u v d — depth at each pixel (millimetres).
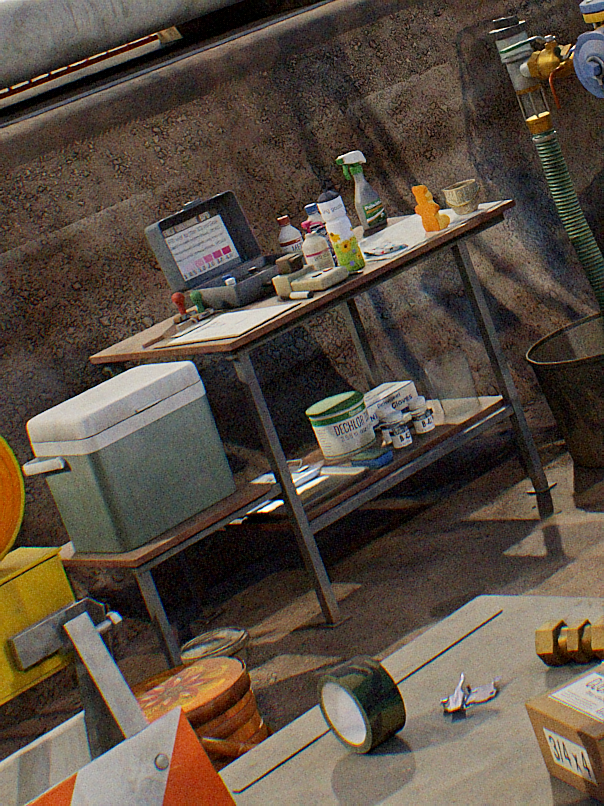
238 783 2965
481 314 6073
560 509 5922
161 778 2453
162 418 5412
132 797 2426
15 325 6466
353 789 2824
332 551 6212
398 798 2753
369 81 7460
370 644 5380
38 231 6551
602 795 2547
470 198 6132
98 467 5285
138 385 5421
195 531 5354
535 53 6232
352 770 2884
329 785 2861
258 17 8071
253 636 5719
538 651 2995
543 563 5549
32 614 2542
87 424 5275
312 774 2914
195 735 2496
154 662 5773
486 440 6814
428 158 7554
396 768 2845
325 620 5660
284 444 6663
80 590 6080
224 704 4642
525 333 7306
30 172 6564
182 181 6889
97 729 2593
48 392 6446
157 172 6846
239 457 6568
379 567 5936
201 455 5475
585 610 3175
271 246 6996
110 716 2600
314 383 6843
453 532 6026
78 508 5382
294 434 6696
